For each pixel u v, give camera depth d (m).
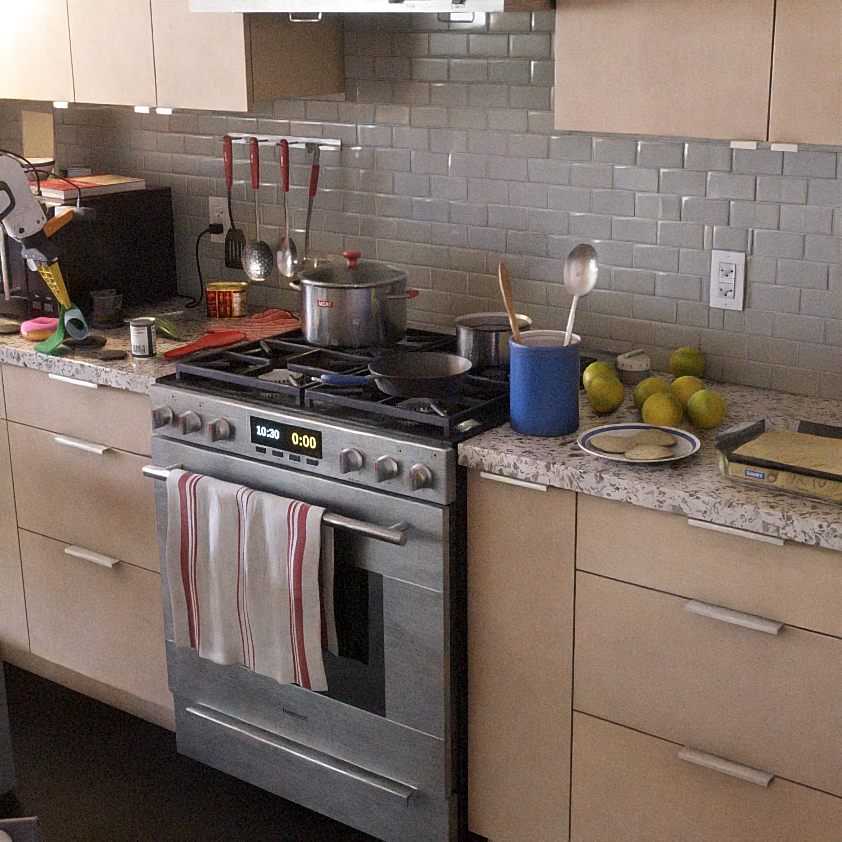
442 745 2.669
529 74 2.977
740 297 2.804
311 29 3.158
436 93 3.128
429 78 3.130
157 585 3.167
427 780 2.715
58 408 3.228
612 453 2.432
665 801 2.466
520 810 2.675
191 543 2.850
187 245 3.716
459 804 2.749
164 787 3.142
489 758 2.690
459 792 2.741
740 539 2.253
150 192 3.549
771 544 2.222
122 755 3.275
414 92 3.163
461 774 2.727
